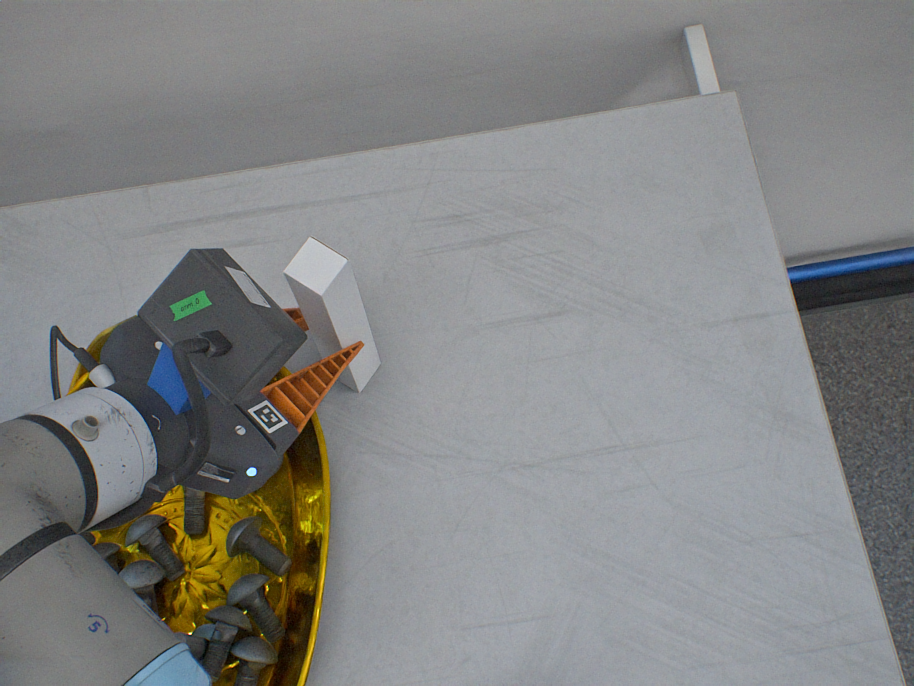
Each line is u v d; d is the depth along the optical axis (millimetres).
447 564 840
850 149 1288
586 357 885
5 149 1022
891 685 804
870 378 1743
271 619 799
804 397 869
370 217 928
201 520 825
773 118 1192
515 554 840
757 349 882
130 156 1063
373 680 817
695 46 999
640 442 863
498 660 818
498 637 823
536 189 930
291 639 794
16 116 979
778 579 828
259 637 810
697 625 821
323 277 698
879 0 1024
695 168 931
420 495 856
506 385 880
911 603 1641
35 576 508
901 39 1091
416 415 875
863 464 1704
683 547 838
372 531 849
